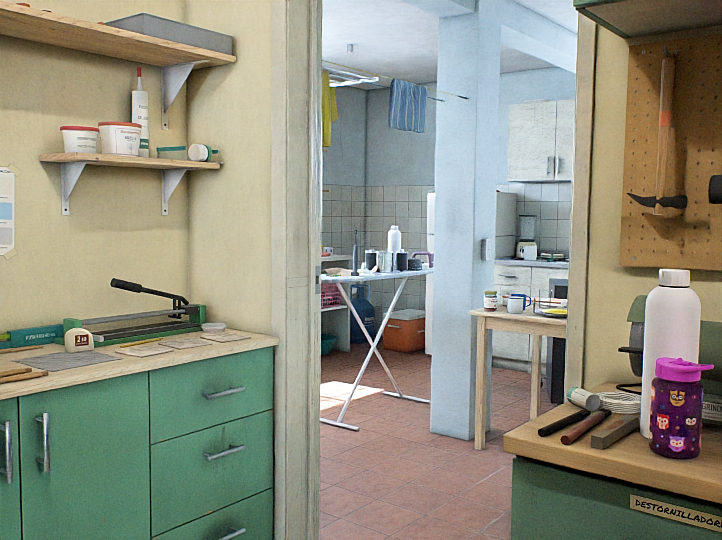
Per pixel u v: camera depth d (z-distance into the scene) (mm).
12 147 1967
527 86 6026
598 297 1585
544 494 1175
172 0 2347
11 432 1529
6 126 1951
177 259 2426
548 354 4912
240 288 2307
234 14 2245
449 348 3943
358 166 7043
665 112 1405
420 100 3405
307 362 2261
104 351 1952
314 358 2268
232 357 2068
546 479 1172
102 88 2168
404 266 4383
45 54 2024
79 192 2130
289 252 2165
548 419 1283
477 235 3840
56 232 2081
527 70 6017
